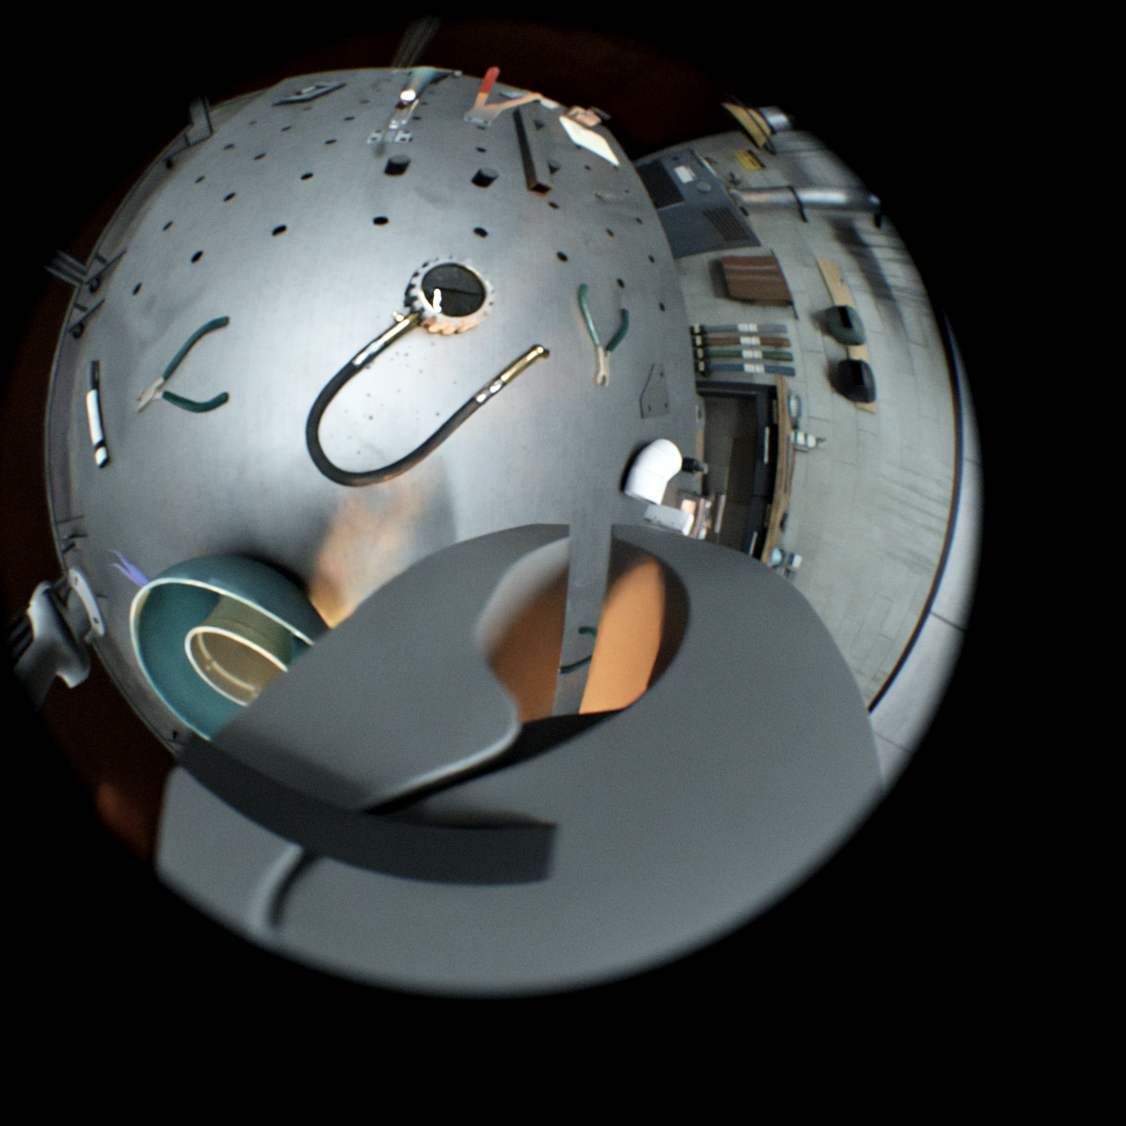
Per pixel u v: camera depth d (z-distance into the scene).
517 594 0.050
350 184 0.137
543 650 0.067
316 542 0.227
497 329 0.249
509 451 0.281
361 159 0.122
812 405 0.767
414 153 0.141
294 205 0.123
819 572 0.794
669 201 0.685
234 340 0.155
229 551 0.192
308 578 0.229
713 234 0.758
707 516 0.381
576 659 0.406
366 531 0.243
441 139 0.138
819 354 0.590
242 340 0.159
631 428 0.344
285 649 0.159
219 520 0.184
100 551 0.095
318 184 0.121
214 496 0.178
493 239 0.220
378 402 0.224
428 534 0.267
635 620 0.054
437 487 0.261
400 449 0.241
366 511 0.240
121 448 0.108
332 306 0.186
